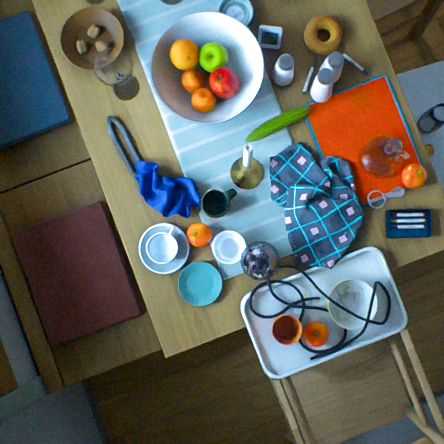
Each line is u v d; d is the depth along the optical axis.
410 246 1.435
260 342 1.405
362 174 1.440
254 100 1.450
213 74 1.375
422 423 1.429
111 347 1.705
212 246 1.371
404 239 1.435
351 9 1.465
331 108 1.448
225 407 2.151
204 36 1.416
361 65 1.458
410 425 1.950
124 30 1.459
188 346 1.419
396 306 1.412
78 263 1.682
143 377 2.155
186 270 1.414
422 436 1.822
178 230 1.414
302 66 1.457
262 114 1.448
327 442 1.571
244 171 1.378
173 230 1.376
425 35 2.230
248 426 2.148
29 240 1.684
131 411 2.148
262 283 1.401
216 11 1.461
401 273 2.181
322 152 1.442
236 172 1.431
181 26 1.383
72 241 1.685
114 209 1.435
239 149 1.444
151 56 1.357
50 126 1.708
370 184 1.438
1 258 1.716
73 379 1.699
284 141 1.445
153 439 2.144
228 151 1.443
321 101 1.436
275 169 1.436
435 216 1.439
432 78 1.757
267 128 1.411
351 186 1.423
